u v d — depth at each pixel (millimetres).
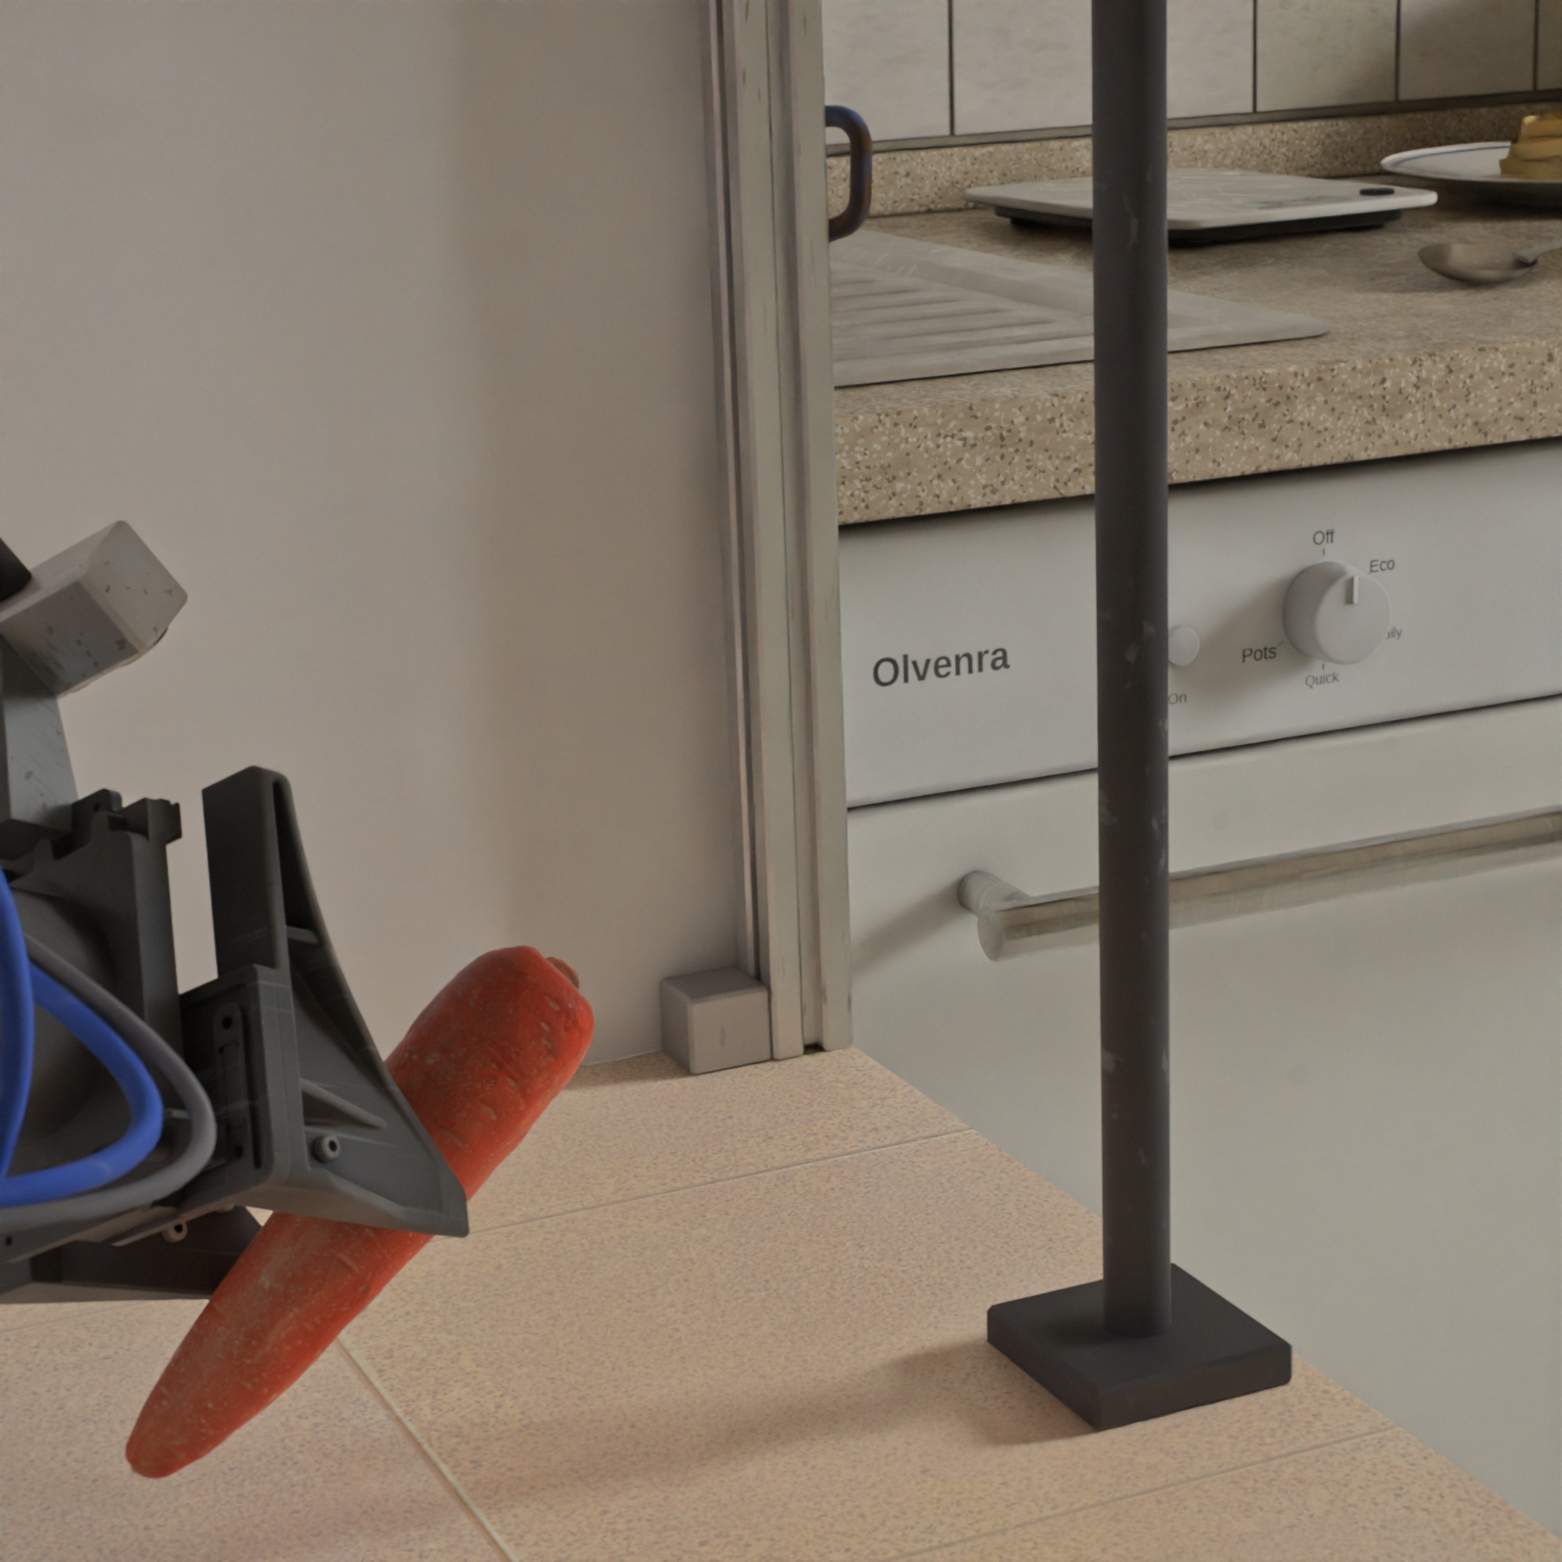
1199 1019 1352
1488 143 1926
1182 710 1308
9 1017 496
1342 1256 1412
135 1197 508
